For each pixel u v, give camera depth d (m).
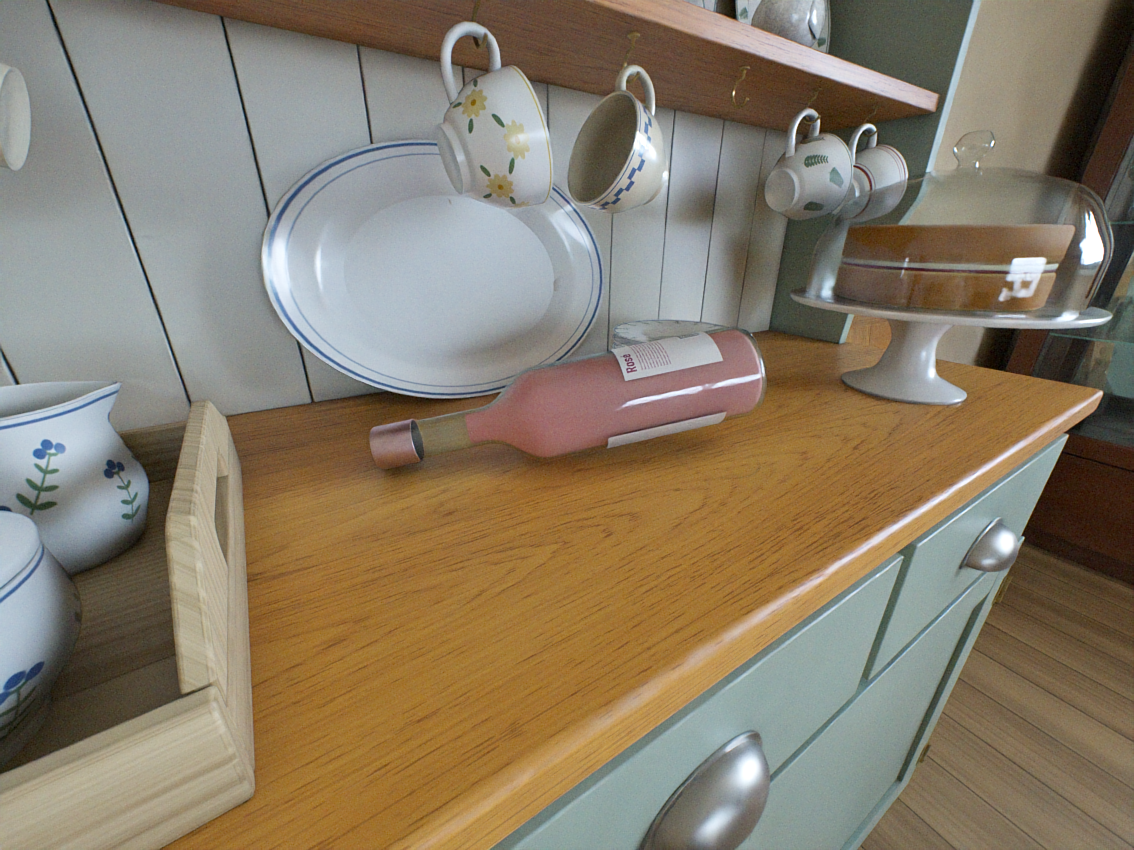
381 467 0.336
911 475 0.350
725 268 0.752
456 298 0.498
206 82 0.362
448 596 0.229
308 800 0.147
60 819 0.117
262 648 0.200
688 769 0.249
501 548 0.264
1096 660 1.207
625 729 0.181
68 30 0.319
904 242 0.440
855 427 0.436
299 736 0.166
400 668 0.191
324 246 0.417
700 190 0.669
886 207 0.600
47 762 0.116
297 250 0.403
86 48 0.326
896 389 0.513
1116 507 1.418
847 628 0.325
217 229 0.394
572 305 0.562
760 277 0.809
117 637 0.197
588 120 0.409
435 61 0.440
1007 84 1.123
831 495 0.322
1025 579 1.485
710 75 0.468
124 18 0.330
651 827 0.245
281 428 0.419
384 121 0.433
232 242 0.402
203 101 0.365
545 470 0.351
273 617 0.216
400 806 0.146
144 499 0.252
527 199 0.348
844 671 0.358
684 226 0.675
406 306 0.471
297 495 0.314
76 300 0.363
